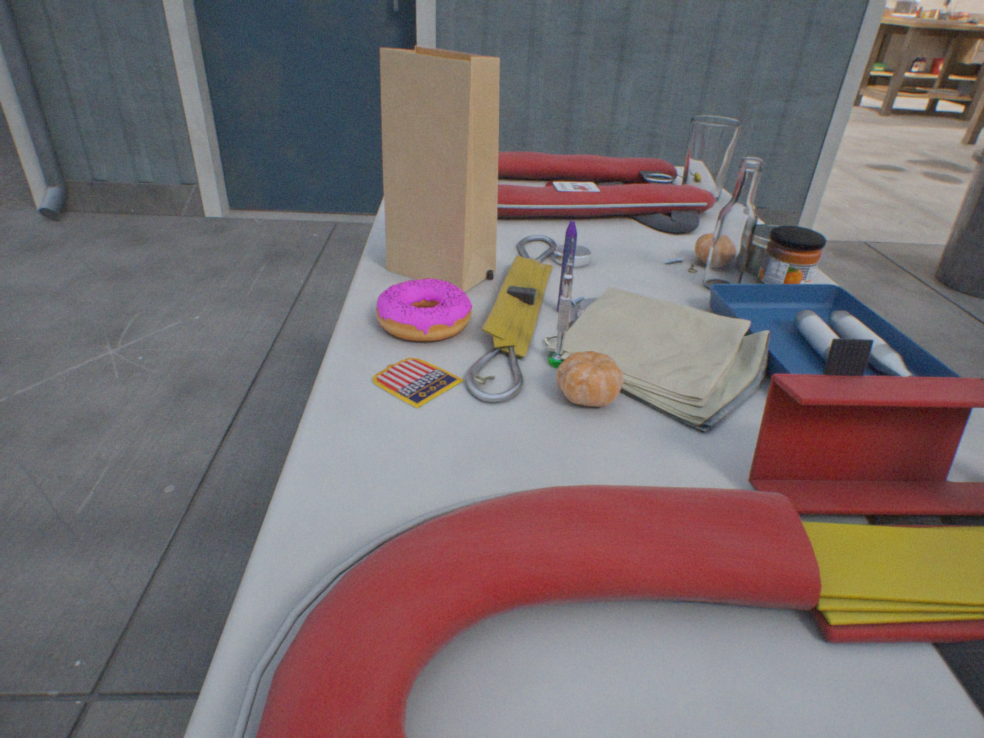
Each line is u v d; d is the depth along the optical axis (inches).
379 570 14.12
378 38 108.86
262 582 15.67
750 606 15.82
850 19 106.92
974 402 16.74
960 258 107.63
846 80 111.79
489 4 103.19
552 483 19.29
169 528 54.48
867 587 15.36
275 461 62.50
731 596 15.00
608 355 25.06
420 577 14.00
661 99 112.17
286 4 105.58
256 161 118.94
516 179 47.81
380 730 11.30
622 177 47.13
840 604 15.08
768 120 115.18
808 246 29.90
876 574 15.72
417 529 15.53
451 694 13.49
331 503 18.08
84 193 116.60
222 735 12.54
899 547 16.53
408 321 25.37
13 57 101.25
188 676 43.41
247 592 15.42
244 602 15.17
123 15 102.05
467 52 107.09
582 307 28.28
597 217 41.15
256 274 99.27
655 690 13.81
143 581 49.75
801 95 112.92
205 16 106.00
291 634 14.50
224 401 70.47
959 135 238.97
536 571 14.64
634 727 13.10
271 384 73.79
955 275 108.94
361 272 31.83
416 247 30.56
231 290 94.03
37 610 47.07
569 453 20.55
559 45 107.12
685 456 20.73
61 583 49.18
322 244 111.36
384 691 12.00
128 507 56.27
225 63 109.90
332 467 19.38
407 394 22.74
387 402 22.43
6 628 45.69
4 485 57.72
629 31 106.18
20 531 53.30
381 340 26.13
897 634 14.87
